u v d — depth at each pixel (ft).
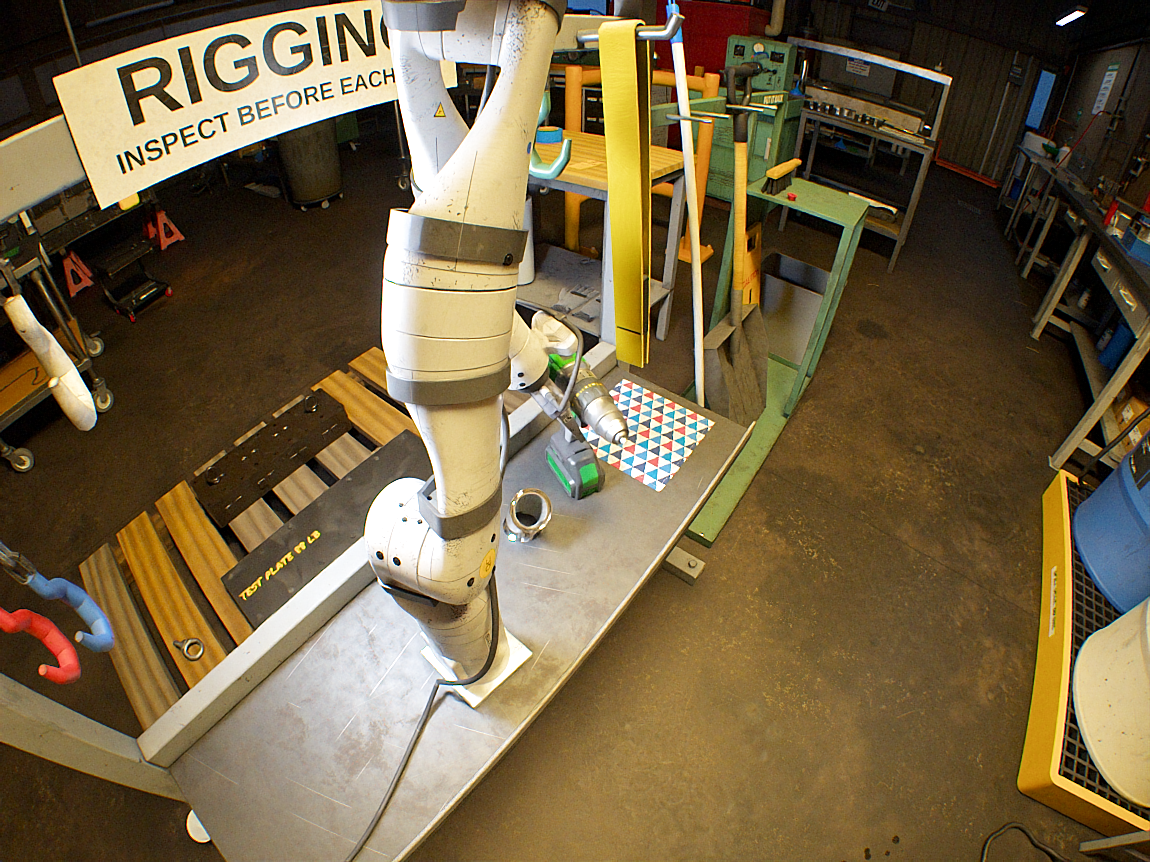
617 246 2.312
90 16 11.418
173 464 5.548
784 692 3.788
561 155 1.614
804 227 10.899
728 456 2.953
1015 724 3.234
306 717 1.856
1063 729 2.719
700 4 11.359
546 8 0.743
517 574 2.416
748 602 4.419
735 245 4.509
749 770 3.345
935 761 3.164
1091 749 2.488
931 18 16.429
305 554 3.968
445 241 0.910
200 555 4.133
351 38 1.085
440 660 1.898
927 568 4.542
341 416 5.164
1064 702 2.880
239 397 6.470
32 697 1.045
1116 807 2.124
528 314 7.757
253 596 3.649
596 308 6.181
